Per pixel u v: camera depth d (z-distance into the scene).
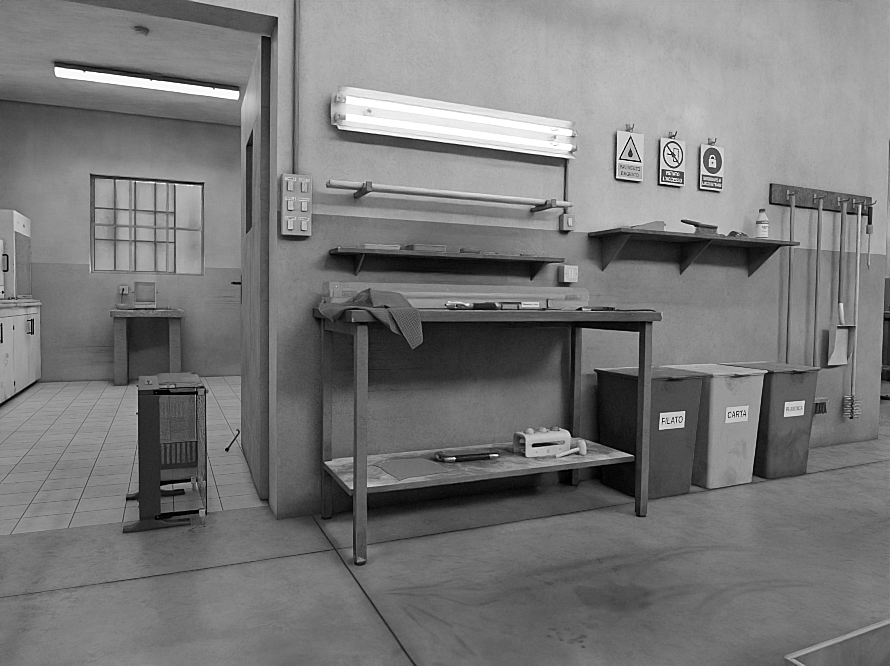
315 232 2.645
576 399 3.147
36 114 6.546
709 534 2.510
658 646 1.680
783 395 3.291
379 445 2.802
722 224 3.620
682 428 3.008
